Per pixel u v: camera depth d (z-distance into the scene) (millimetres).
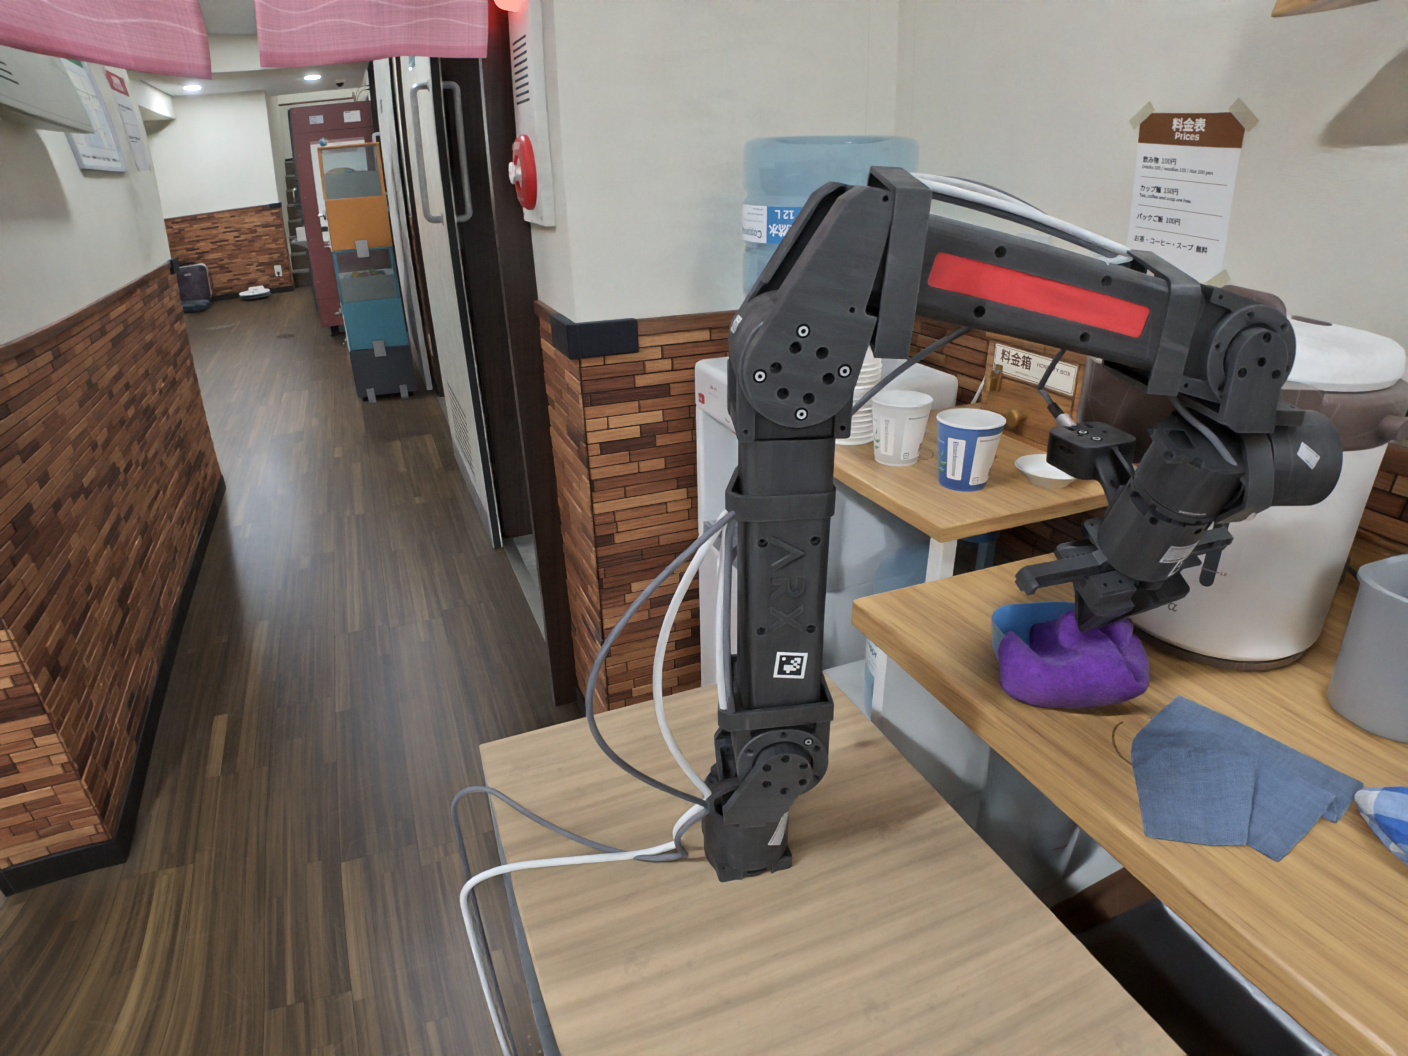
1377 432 550
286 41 1064
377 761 1822
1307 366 546
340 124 5711
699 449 1429
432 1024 1236
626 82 1206
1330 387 546
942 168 1308
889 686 826
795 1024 461
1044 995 467
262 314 7529
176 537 2485
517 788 646
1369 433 549
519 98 1324
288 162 9976
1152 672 665
